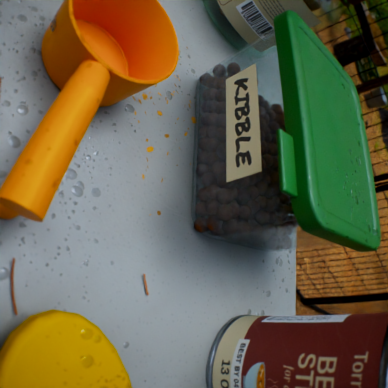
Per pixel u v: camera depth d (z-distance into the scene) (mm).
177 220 216
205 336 210
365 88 3124
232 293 237
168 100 235
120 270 179
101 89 142
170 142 227
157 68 191
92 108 138
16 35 162
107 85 161
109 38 204
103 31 202
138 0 183
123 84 160
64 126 126
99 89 140
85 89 135
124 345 169
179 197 222
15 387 104
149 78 189
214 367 201
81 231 168
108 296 170
